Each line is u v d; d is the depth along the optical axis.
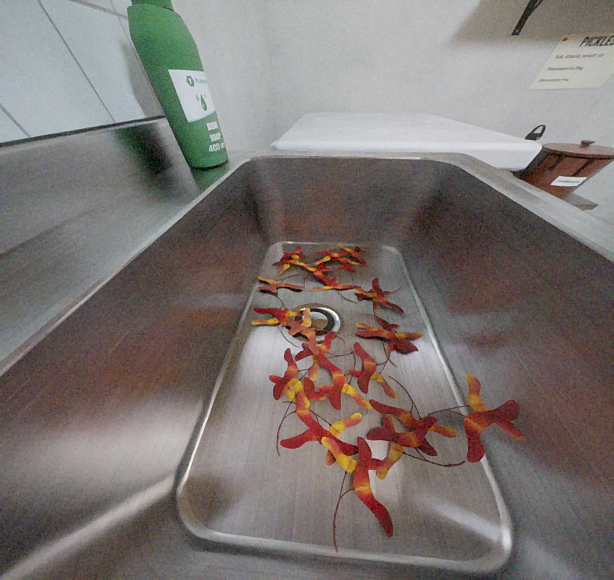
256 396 0.254
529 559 0.157
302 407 0.237
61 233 0.166
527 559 0.157
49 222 0.169
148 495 0.164
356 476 0.195
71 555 0.111
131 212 0.194
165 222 0.179
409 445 0.212
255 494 0.193
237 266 0.320
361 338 0.311
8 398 0.089
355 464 0.203
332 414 0.239
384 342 0.301
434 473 0.202
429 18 0.681
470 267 0.263
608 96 0.803
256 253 0.407
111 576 0.120
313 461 0.209
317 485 0.197
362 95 0.851
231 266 0.300
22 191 0.152
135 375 0.150
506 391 0.200
